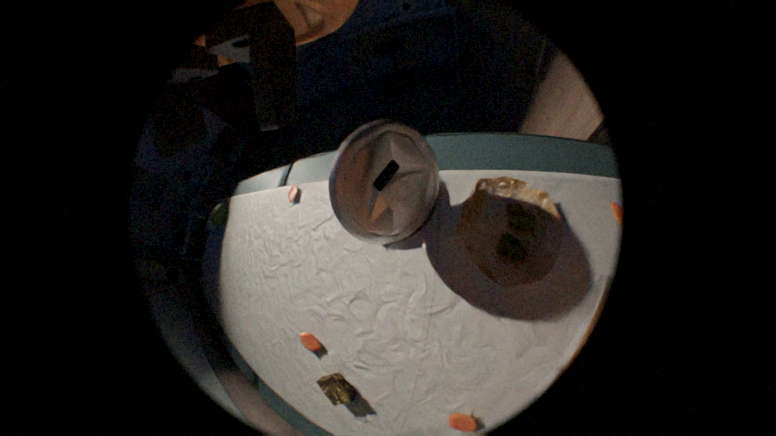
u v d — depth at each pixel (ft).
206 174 3.498
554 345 0.236
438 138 0.742
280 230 0.962
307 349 0.603
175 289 1.343
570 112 0.542
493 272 0.441
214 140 3.988
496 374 0.297
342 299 0.642
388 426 0.320
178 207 2.962
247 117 5.271
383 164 0.447
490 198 0.533
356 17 2.864
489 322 0.398
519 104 1.277
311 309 0.678
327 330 0.610
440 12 1.857
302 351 0.607
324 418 0.402
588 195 0.329
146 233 1.844
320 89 5.929
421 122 3.765
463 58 2.899
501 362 0.312
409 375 0.419
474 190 0.586
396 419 0.332
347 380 0.481
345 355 0.535
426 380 0.388
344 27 3.215
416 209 0.553
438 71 4.427
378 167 0.443
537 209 0.437
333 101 6.241
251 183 1.483
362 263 0.668
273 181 1.242
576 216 0.348
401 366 0.446
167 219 2.578
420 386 0.383
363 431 0.328
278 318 0.733
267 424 0.368
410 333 0.491
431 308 0.501
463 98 3.541
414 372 0.418
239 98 4.630
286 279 0.803
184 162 3.031
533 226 0.431
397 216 0.524
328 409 0.427
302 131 6.225
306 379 0.534
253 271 0.959
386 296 0.580
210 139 3.824
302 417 0.425
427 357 0.430
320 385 0.457
